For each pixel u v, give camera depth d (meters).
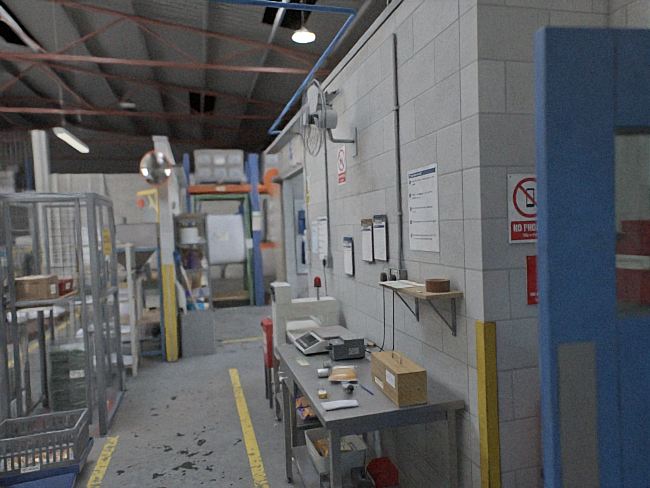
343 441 2.874
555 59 1.064
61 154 22.500
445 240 2.047
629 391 1.131
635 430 1.137
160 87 15.410
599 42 1.082
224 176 9.214
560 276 1.087
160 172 5.436
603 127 1.092
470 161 1.833
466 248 1.891
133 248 5.534
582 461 1.112
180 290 5.853
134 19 10.004
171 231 5.776
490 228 1.799
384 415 1.857
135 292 5.591
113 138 23.054
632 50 1.098
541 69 1.071
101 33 11.555
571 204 1.085
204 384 4.853
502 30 1.784
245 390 4.618
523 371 1.859
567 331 1.095
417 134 2.251
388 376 1.989
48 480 2.872
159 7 9.871
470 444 1.945
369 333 3.041
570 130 1.077
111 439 3.670
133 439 3.650
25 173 22.137
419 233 2.275
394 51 2.427
